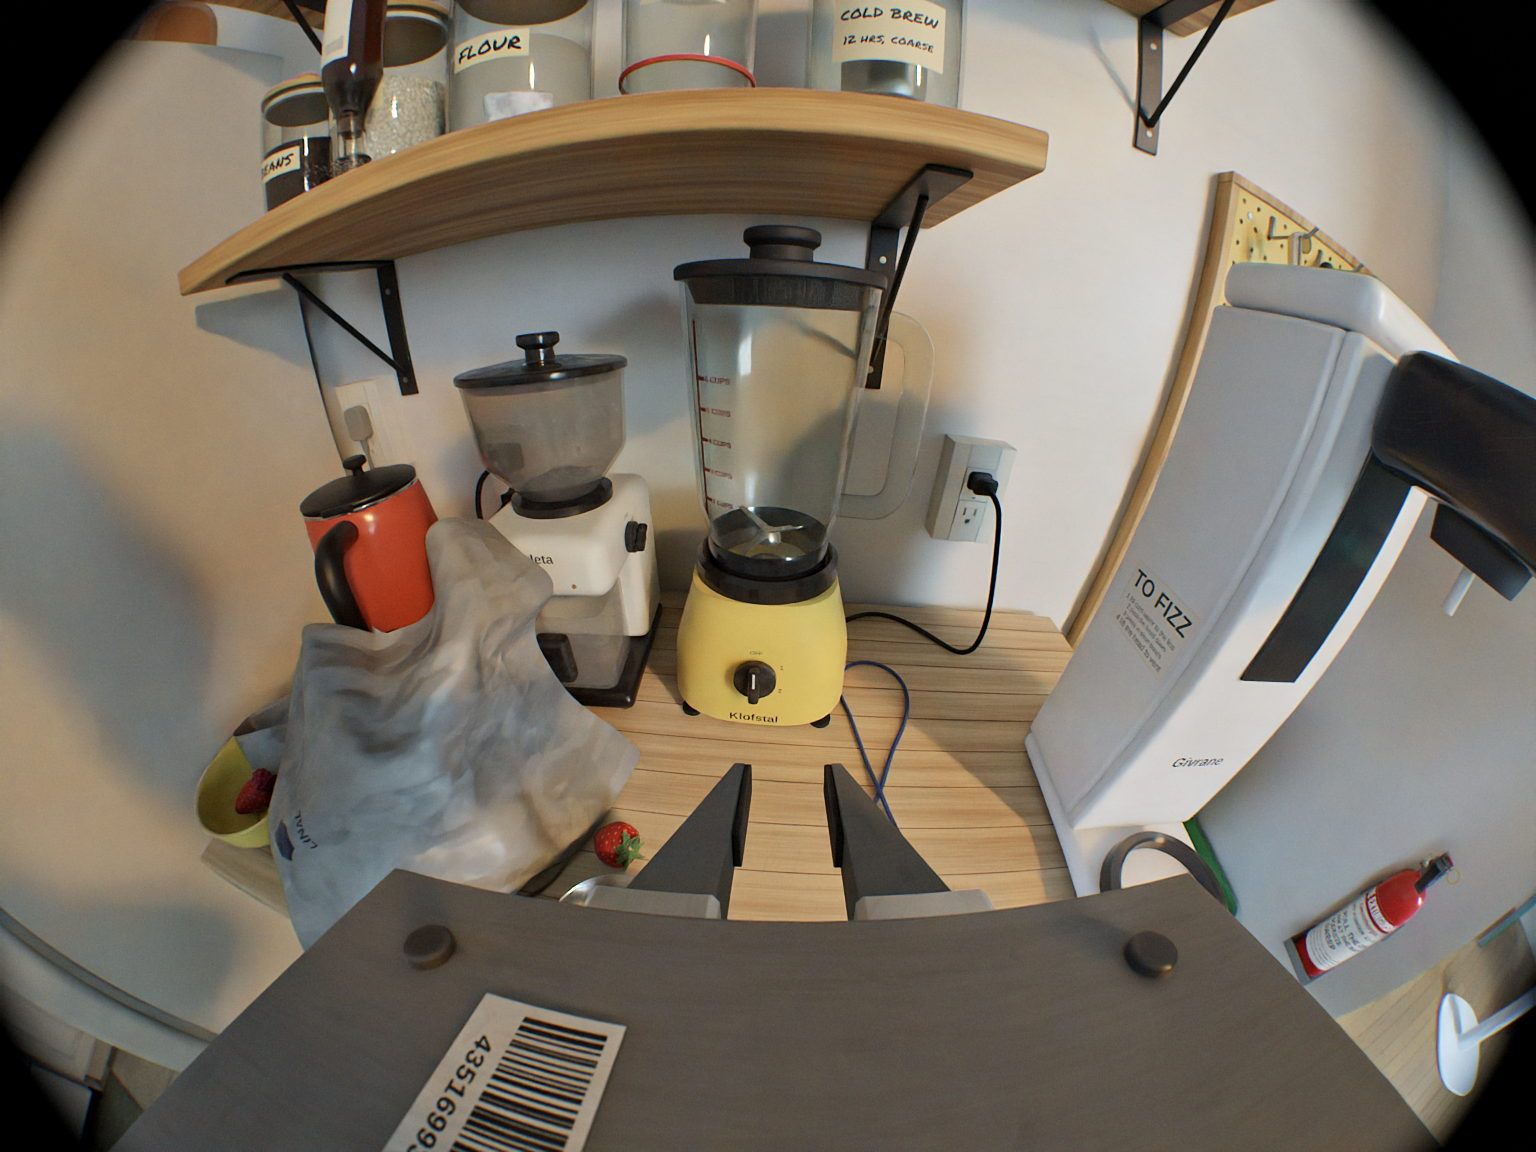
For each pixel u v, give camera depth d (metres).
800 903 0.291
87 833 0.139
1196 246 0.308
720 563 0.363
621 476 0.426
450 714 0.227
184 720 0.269
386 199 0.183
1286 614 0.168
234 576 0.332
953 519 0.499
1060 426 0.456
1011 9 0.201
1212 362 0.183
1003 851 0.320
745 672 0.361
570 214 0.324
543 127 0.160
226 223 0.210
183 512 0.262
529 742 0.311
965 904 0.062
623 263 0.388
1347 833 0.417
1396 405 0.084
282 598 0.399
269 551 0.376
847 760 0.394
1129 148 0.266
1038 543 0.548
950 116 0.152
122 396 0.170
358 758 0.197
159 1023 0.140
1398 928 0.247
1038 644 0.537
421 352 0.436
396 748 0.208
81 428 0.136
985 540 0.512
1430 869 0.216
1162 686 0.231
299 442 0.396
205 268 0.169
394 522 0.347
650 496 0.544
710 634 0.371
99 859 0.145
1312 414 0.125
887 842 0.084
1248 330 0.153
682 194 0.287
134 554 0.213
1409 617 0.355
